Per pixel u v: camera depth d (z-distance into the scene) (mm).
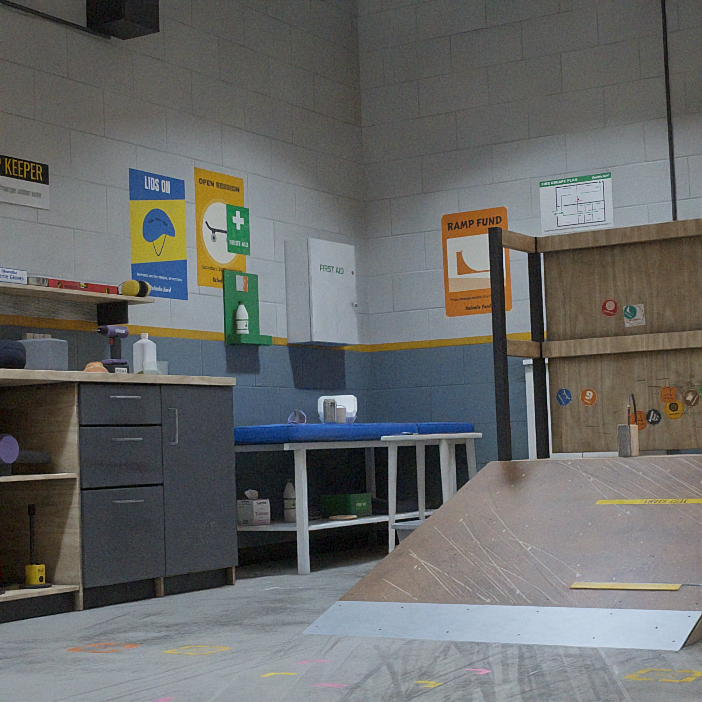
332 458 8018
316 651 4071
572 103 7840
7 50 6039
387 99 8459
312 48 8126
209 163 7212
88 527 5391
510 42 8052
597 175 7744
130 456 5625
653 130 7591
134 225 6675
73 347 6265
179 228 6965
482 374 8062
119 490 5556
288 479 7085
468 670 3632
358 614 4524
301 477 6585
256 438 6571
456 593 4520
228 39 7425
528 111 7977
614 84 7716
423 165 8314
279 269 7689
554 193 7872
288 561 7390
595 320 6004
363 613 4524
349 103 8439
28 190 6083
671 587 4219
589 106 7787
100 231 6468
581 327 6036
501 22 8086
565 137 7854
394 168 8416
